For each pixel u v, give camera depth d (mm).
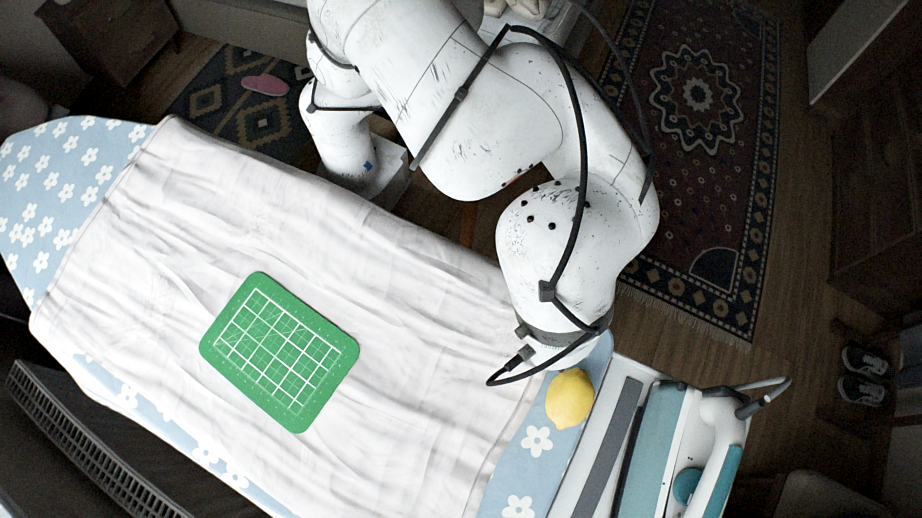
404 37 242
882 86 1401
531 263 260
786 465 1266
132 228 554
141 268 534
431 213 760
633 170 274
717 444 372
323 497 447
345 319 523
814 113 1805
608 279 276
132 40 1496
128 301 517
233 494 786
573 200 261
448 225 782
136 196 572
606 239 256
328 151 582
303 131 1655
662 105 1775
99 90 1755
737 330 1435
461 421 486
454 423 485
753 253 1542
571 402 448
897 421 1072
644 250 1526
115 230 552
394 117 272
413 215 758
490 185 268
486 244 1521
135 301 517
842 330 1412
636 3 2033
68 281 521
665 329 1435
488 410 491
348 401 489
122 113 1699
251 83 1716
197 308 519
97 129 618
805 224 1611
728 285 1491
